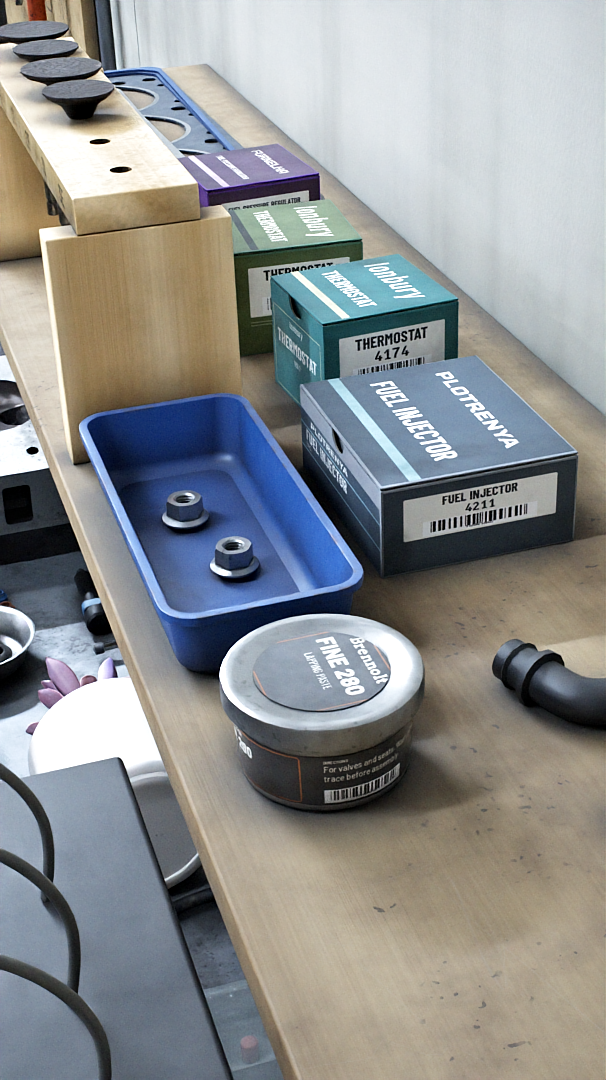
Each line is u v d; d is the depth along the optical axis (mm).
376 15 1052
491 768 575
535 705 608
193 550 717
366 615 667
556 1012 475
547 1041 465
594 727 594
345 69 1133
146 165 773
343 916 513
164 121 1343
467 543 697
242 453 778
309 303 809
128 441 774
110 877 565
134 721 1196
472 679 624
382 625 585
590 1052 461
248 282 887
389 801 561
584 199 808
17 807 600
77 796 605
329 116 1188
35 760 1228
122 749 1167
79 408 783
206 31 1504
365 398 747
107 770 618
